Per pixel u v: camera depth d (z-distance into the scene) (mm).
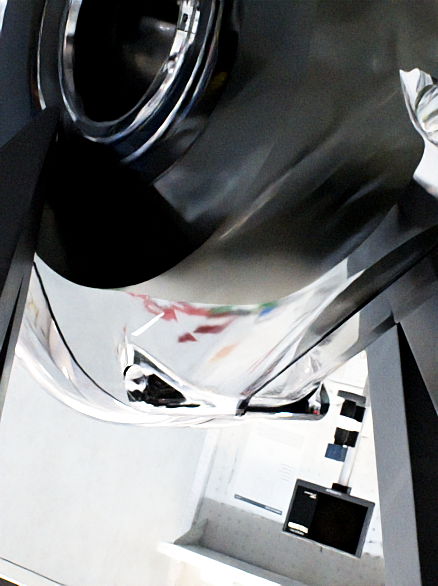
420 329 111
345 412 3147
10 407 4292
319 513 3209
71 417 4153
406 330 114
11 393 4303
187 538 3665
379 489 120
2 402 114
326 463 3608
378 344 122
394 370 117
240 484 3731
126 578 3912
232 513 3725
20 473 4209
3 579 6177
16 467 4223
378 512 3496
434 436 114
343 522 3171
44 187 116
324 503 3208
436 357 107
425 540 110
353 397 3127
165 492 3909
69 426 4149
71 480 4098
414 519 111
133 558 3915
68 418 4158
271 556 3631
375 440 122
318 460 3623
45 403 4220
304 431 3664
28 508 4161
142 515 3933
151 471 3951
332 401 3642
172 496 3893
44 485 4148
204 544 3749
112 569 3945
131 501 3964
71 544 4043
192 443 3899
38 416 4223
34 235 115
